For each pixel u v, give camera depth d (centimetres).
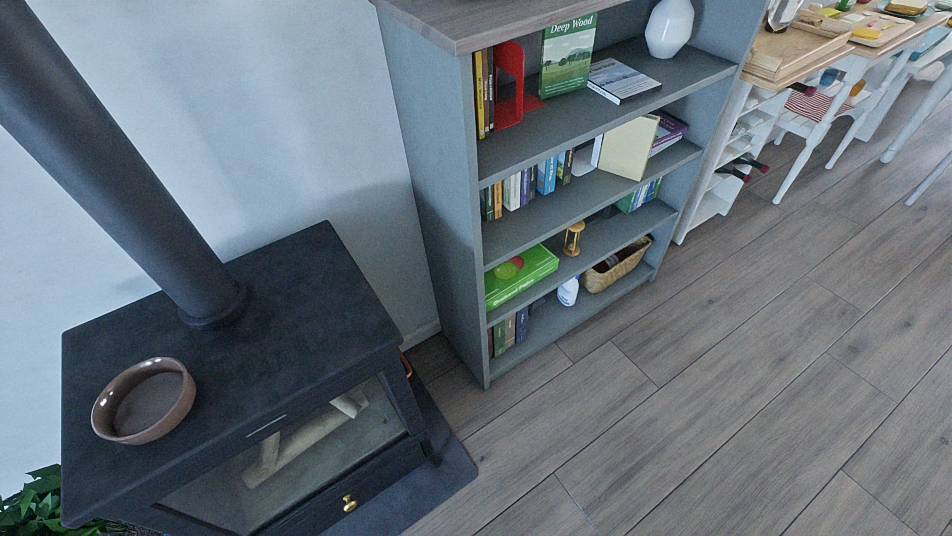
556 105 103.1
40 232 76.5
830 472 130.5
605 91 103.8
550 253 134.7
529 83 111.1
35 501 84.2
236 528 93.2
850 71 162.2
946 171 220.7
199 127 80.3
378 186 111.8
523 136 94.9
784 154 236.4
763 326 165.2
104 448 65.1
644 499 127.9
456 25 65.8
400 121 100.3
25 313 83.2
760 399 146.4
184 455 64.0
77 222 78.7
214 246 96.6
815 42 144.3
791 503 125.5
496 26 64.8
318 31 81.6
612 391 150.6
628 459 135.5
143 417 66.9
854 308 168.7
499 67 96.9
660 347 161.2
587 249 141.9
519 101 96.3
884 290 173.7
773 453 134.8
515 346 154.6
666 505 126.6
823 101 196.0
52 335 88.6
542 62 98.5
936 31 216.4
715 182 176.0
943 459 131.5
